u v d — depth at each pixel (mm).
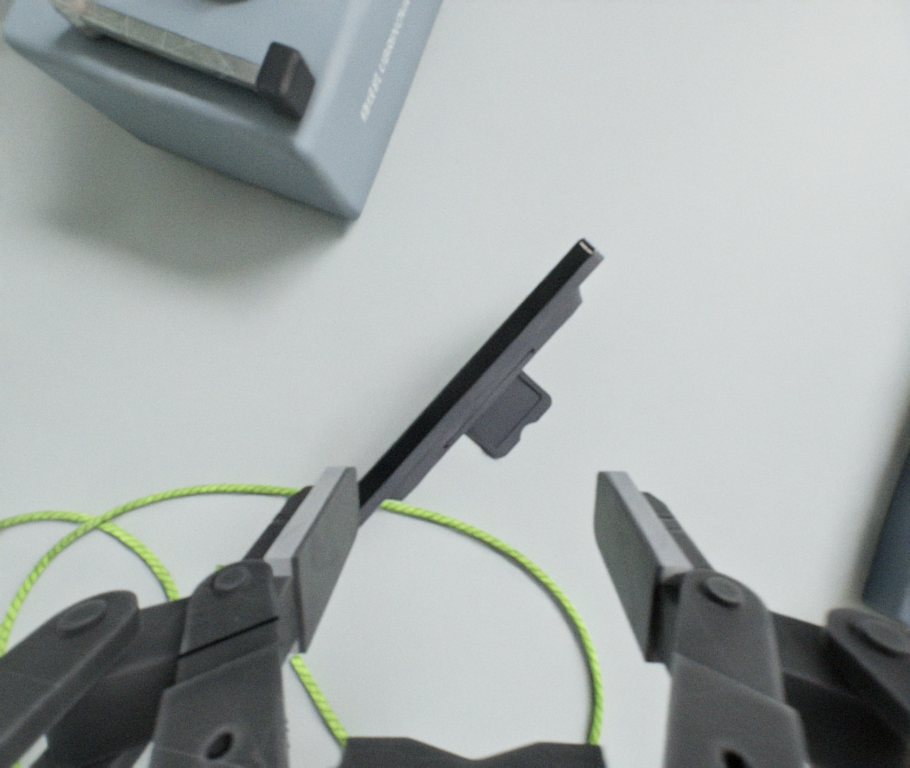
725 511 219
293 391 244
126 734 68
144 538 244
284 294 250
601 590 221
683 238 233
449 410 163
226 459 244
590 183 241
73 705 65
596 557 222
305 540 85
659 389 227
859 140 231
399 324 243
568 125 245
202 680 53
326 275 249
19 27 190
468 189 247
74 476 250
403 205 249
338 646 229
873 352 221
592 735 212
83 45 187
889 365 219
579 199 240
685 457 223
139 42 175
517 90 249
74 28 188
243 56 181
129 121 224
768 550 216
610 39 247
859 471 216
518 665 221
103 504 247
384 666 226
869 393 219
